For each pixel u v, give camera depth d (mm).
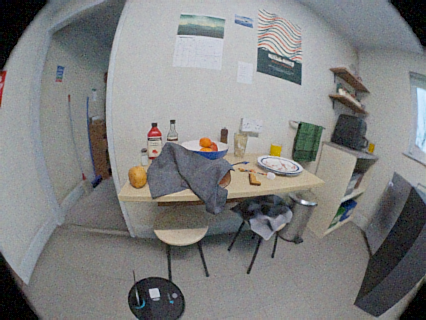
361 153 871
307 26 734
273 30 727
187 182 521
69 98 999
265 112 957
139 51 623
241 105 904
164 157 643
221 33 689
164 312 484
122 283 624
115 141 787
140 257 880
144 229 1055
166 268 844
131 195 431
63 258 540
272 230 716
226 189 508
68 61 746
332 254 914
